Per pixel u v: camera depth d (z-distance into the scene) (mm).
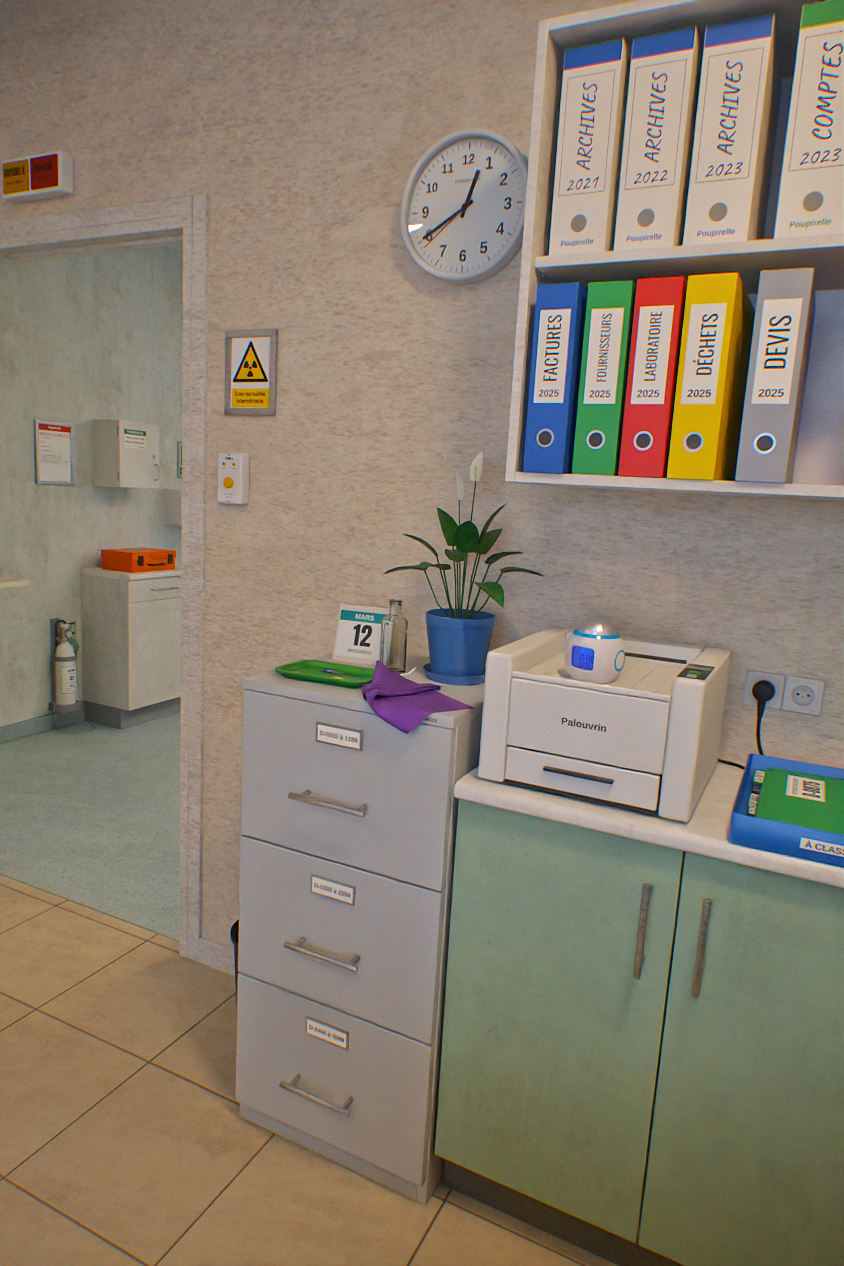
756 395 1293
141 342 4792
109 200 2225
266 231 2018
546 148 1429
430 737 1486
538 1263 1546
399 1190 1683
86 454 4548
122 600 4500
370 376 1944
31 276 4110
